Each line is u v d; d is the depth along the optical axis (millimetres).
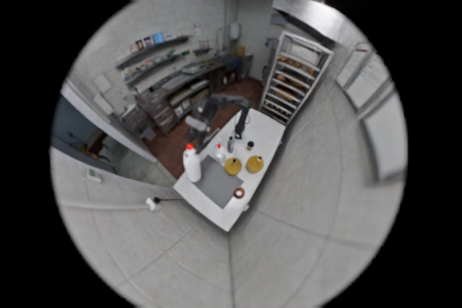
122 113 1172
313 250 120
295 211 294
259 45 2026
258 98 2673
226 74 2728
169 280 120
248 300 99
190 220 641
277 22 1106
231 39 1934
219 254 416
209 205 695
